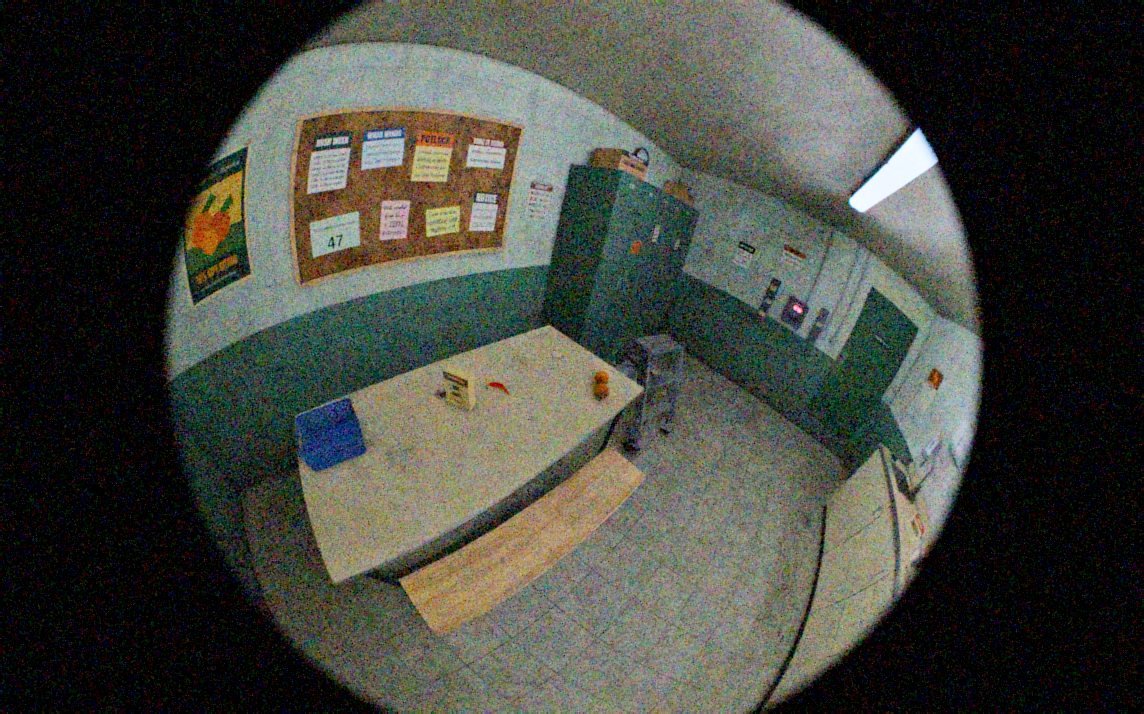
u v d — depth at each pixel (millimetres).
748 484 1721
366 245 939
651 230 1977
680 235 2462
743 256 2541
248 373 585
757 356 2757
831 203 1174
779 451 2089
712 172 2326
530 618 809
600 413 1162
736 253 2589
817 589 675
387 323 1253
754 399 2830
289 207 511
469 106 873
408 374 1085
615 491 1137
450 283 1458
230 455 450
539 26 445
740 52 323
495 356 1350
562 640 721
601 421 1122
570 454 1784
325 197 643
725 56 391
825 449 2166
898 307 1206
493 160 1177
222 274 312
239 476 499
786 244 2122
